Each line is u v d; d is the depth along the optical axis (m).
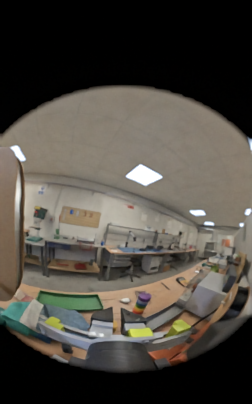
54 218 1.815
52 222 1.810
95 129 0.529
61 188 1.801
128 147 0.889
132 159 1.165
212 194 1.397
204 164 0.736
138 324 0.056
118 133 0.620
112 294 0.459
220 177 0.779
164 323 0.193
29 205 1.466
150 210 3.036
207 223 4.090
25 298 0.154
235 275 0.150
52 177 1.649
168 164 1.088
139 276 2.121
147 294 0.323
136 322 0.059
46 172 1.470
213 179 0.937
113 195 2.438
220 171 0.658
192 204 2.387
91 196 2.183
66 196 1.905
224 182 0.819
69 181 1.881
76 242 1.591
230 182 0.706
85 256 2.217
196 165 0.846
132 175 1.688
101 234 2.375
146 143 0.752
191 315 0.212
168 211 3.476
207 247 4.369
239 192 0.722
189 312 0.242
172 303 0.340
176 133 0.430
